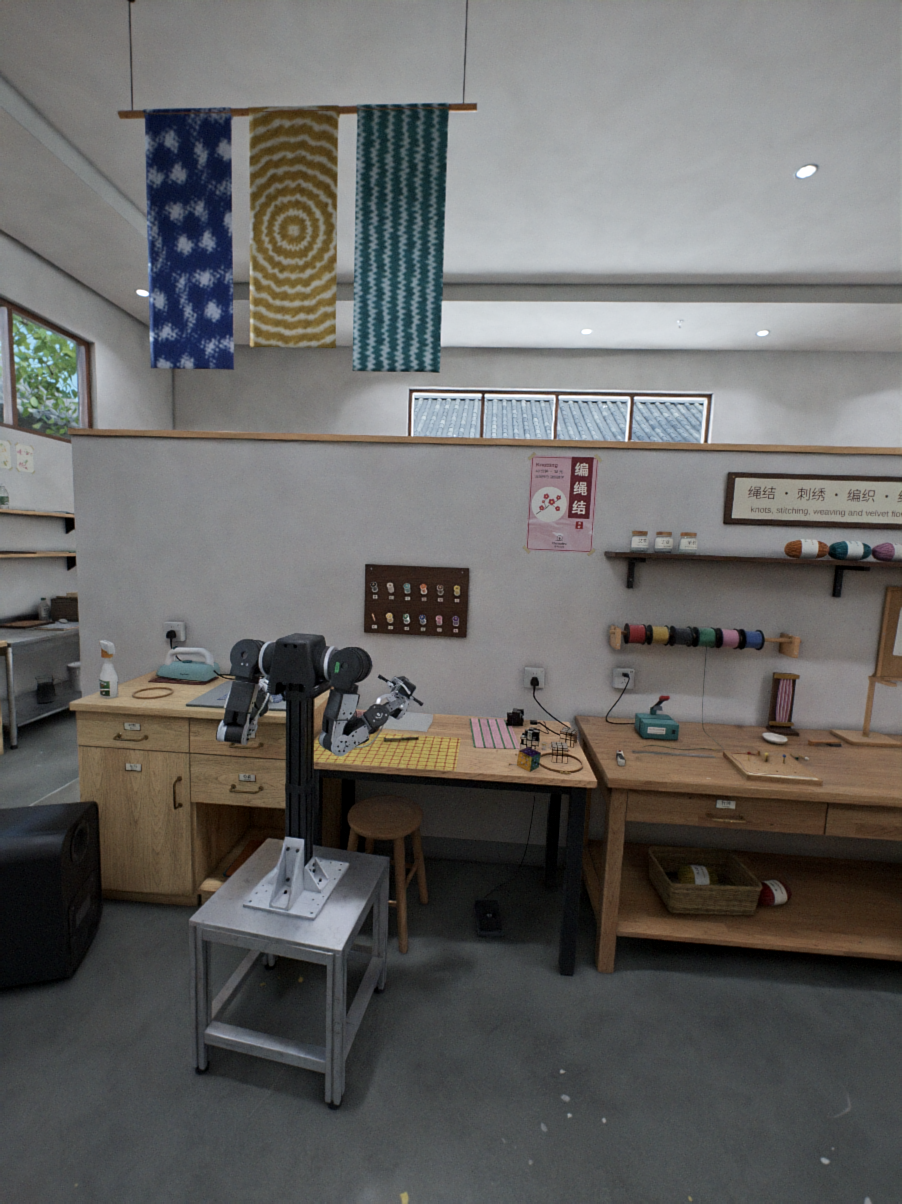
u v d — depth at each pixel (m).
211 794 1.982
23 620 4.123
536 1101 1.404
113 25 2.345
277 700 2.045
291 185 2.243
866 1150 1.317
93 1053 1.488
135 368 5.353
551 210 3.512
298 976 1.777
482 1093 1.419
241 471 2.349
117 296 4.711
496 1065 1.497
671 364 5.571
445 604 2.330
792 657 2.154
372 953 1.706
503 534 2.292
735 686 2.288
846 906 1.992
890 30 2.237
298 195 2.245
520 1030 1.609
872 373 5.435
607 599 2.289
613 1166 1.262
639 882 2.089
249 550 2.385
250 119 2.226
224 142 2.245
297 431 5.943
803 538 2.201
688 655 2.289
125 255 4.010
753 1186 1.233
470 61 2.454
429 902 2.168
